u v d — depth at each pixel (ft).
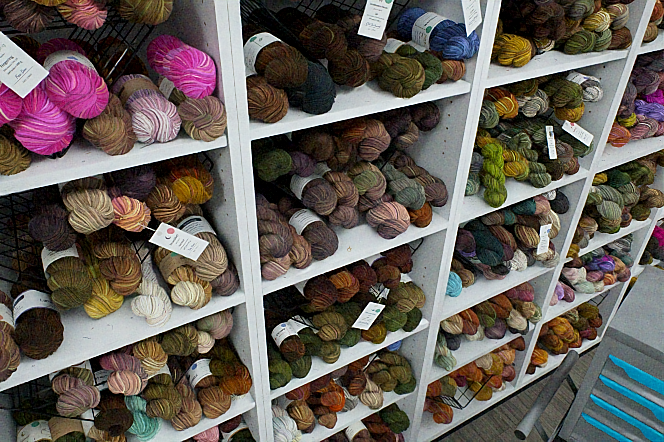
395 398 5.231
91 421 3.557
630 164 5.516
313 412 4.977
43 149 2.350
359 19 3.272
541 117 4.782
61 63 2.320
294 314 4.451
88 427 3.665
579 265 5.922
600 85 4.250
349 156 3.501
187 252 2.969
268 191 4.178
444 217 4.189
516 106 4.106
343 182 3.783
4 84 2.132
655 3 4.179
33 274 3.220
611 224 5.710
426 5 3.695
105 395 3.613
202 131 2.659
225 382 3.844
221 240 3.551
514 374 6.530
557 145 4.654
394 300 4.586
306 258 3.554
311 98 2.914
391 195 4.044
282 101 2.838
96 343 3.028
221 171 3.063
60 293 2.867
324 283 3.975
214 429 4.127
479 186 4.415
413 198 3.823
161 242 2.887
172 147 2.637
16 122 2.344
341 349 4.525
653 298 3.432
